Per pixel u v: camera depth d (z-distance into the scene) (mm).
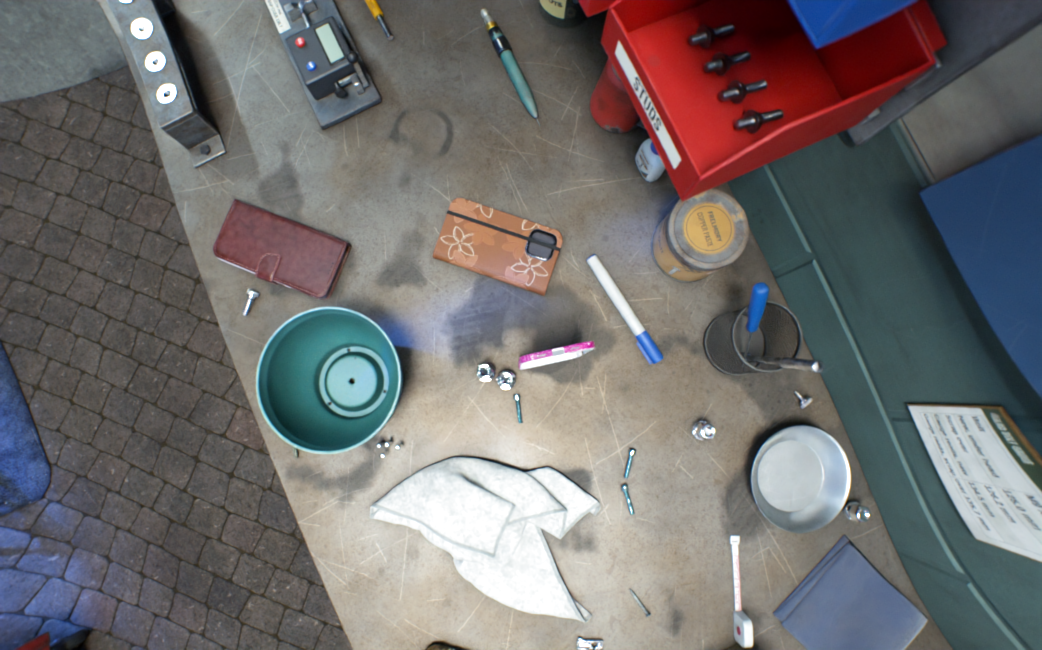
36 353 1633
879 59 385
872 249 518
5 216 1673
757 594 682
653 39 444
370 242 729
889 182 460
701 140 436
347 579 690
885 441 622
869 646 652
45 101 1706
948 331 464
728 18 445
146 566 1569
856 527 688
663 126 407
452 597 686
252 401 711
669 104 439
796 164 577
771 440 662
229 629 1551
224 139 745
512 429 704
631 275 721
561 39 752
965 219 372
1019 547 502
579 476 698
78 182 1681
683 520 692
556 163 736
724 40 443
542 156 737
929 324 483
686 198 428
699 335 713
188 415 1610
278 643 1550
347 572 690
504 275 706
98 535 1579
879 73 389
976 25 345
